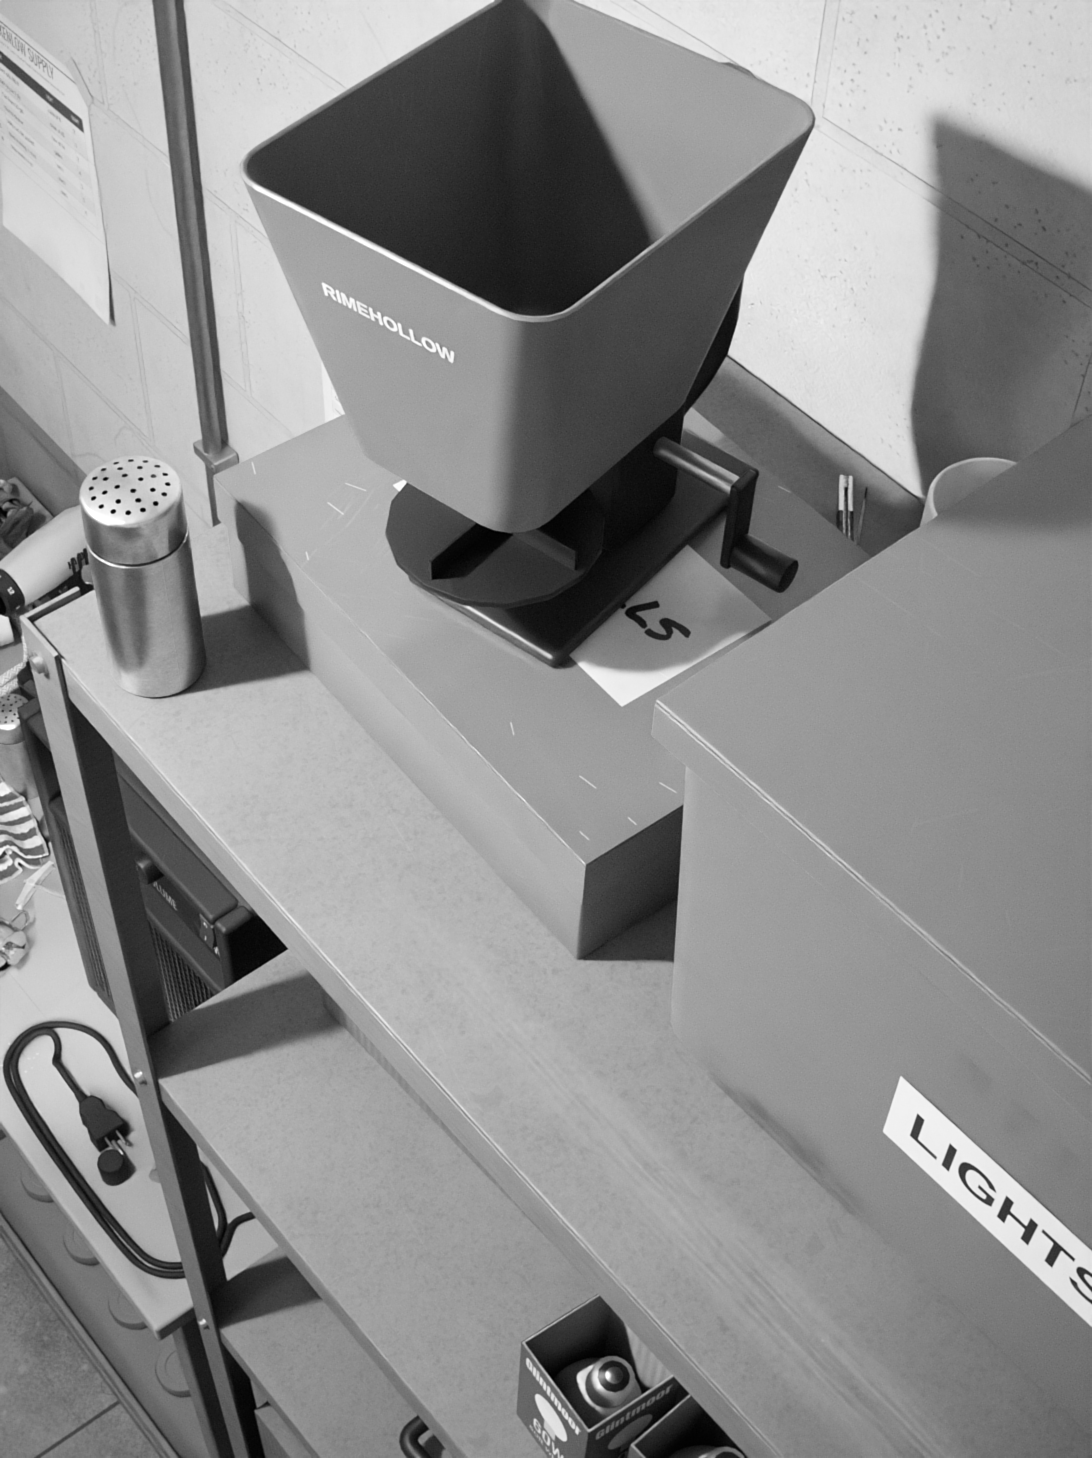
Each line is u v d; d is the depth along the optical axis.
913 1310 0.810
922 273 1.034
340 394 0.828
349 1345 1.684
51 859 2.105
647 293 0.747
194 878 1.558
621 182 0.863
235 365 1.789
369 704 0.979
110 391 2.076
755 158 0.816
